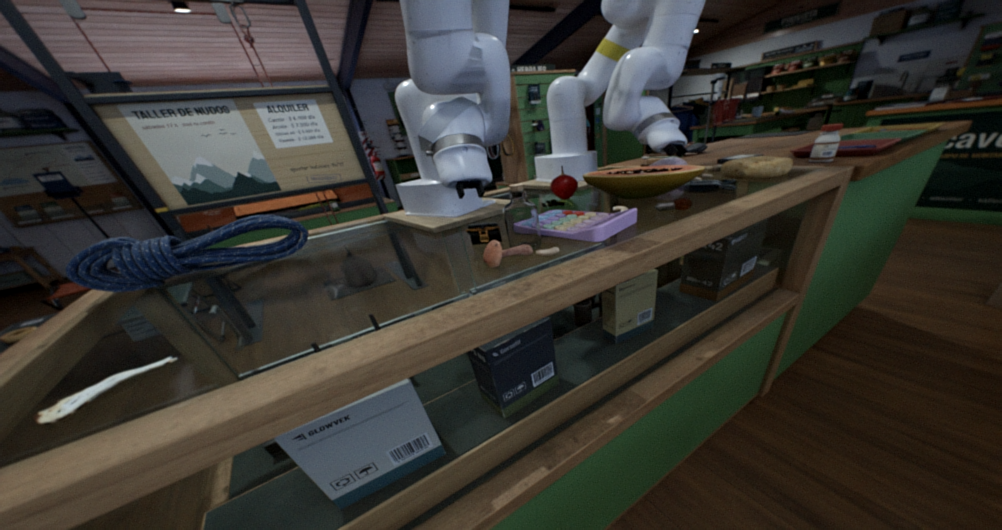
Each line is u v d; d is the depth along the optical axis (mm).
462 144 438
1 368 285
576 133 741
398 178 4597
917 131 830
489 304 284
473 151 453
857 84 4499
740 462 851
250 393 212
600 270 328
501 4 445
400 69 4207
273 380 222
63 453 183
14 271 3303
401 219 612
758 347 778
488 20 462
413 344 243
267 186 1718
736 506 759
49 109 3051
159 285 437
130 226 3616
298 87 1636
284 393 208
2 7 1125
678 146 629
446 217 578
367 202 4090
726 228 438
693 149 1037
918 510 710
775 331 805
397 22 3205
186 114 1469
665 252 380
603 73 749
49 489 163
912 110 2003
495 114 452
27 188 3142
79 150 3221
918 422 893
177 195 1551
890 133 866
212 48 2959
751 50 5350
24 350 312
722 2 4421
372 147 4394
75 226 3405
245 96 1538
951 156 1996
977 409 907
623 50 707
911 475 775
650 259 368
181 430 188
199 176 1567
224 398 210
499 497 410
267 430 209
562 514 536
